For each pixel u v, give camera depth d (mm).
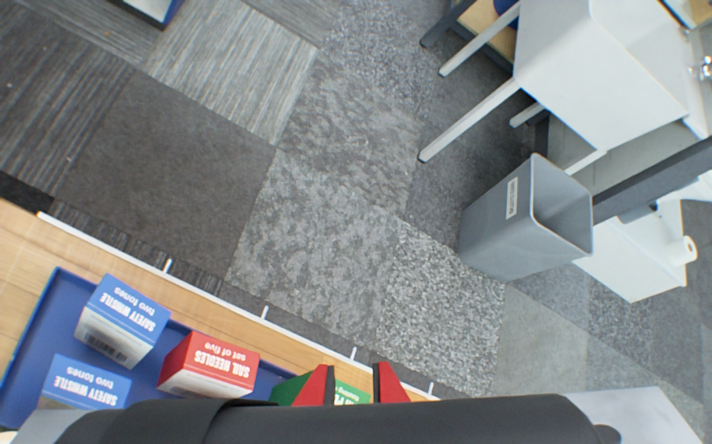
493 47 2359
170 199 1578
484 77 2612
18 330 476
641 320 2742
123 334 445
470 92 2511
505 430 61
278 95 1904
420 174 2167
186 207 1599
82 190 1439
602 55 1595
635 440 91
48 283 483
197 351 465
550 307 2363
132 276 552
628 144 2096
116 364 516
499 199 2013
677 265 2473
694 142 1810
